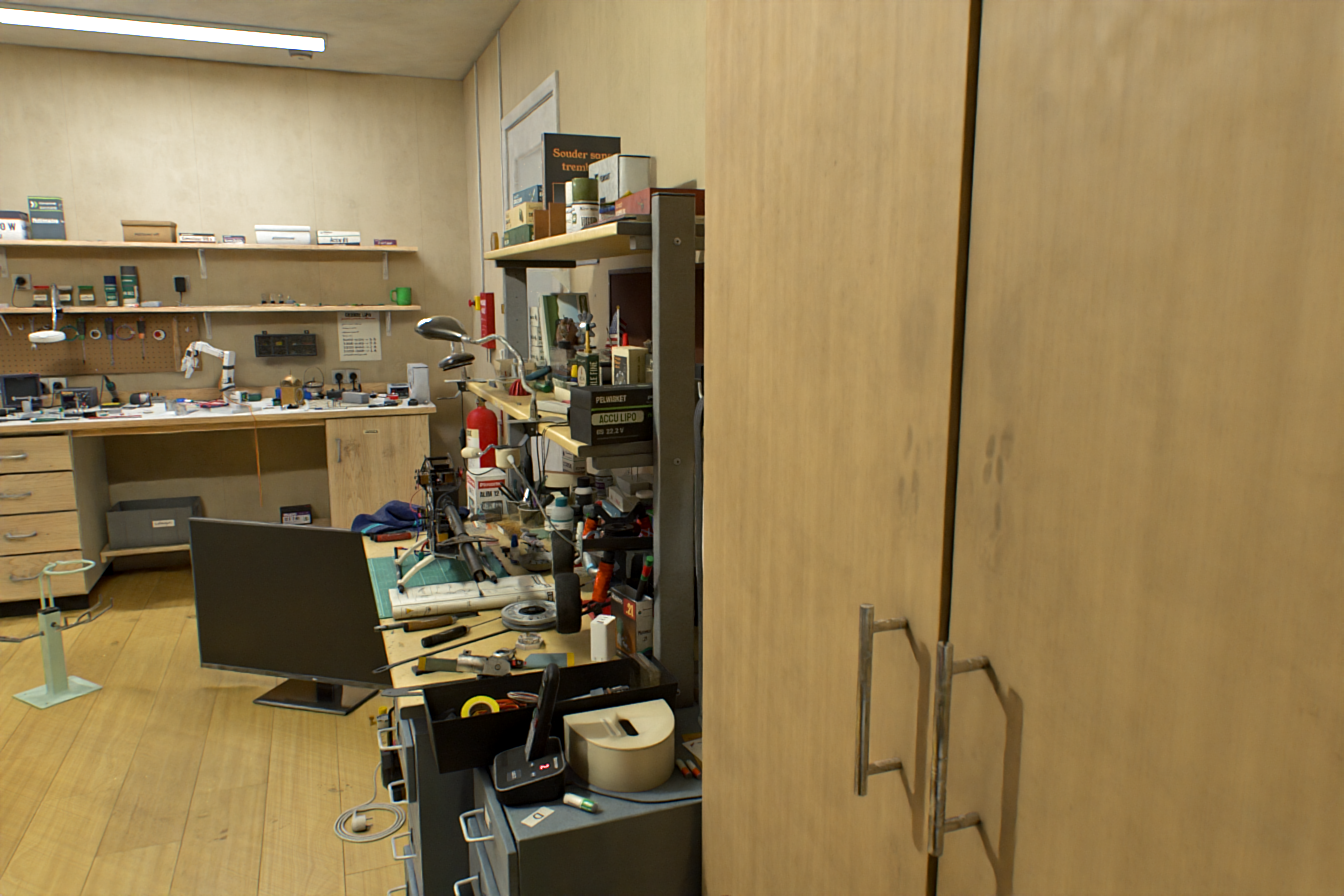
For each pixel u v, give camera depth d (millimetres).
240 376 4750
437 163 4934
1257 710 493
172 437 4682
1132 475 559
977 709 708
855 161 809
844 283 838
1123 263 556
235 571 3203
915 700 772
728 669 1149
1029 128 621
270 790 2613
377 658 3107
